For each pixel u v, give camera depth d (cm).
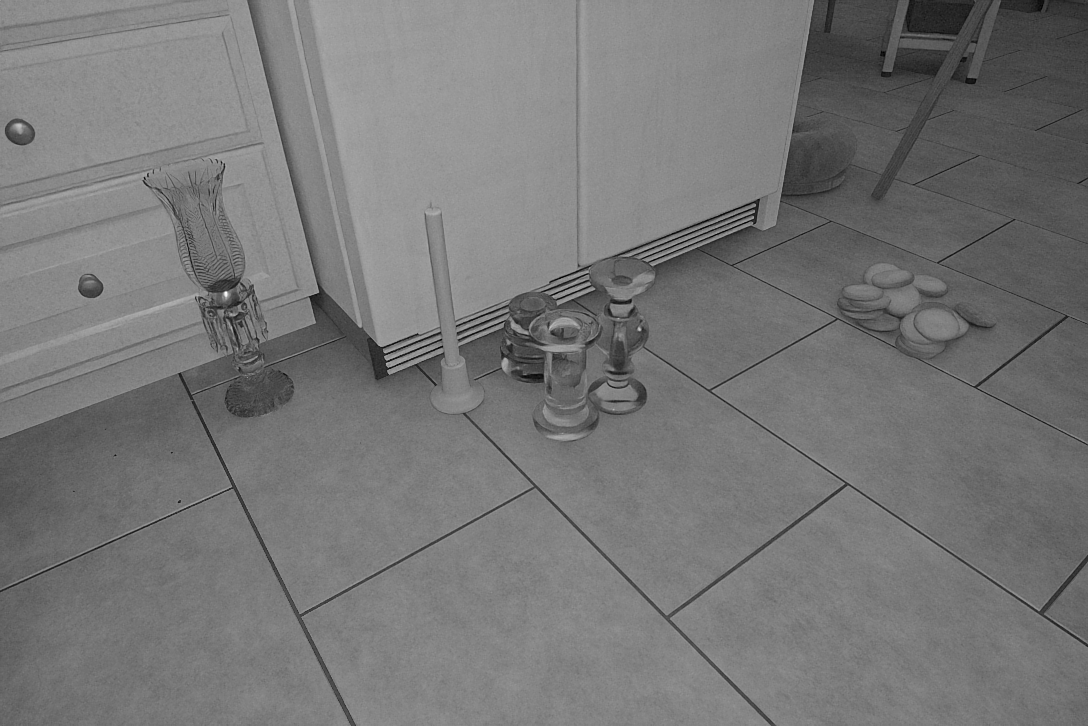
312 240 111.9
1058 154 186.5
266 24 90.8
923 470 94.0
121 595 81.6
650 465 96.6
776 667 72.1
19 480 97.6
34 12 77.3
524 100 97.4
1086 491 89.8
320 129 90.1
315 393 111.8
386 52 82.9
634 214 121.5
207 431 105.4
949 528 85.9
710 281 136.5
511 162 101.1
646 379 112.1
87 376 108.7
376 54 82.3
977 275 135.4
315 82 83.3
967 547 83.5
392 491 94.1
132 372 112.7
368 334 105.1
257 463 99.2
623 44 103.0
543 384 111.9
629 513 89.7
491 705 69.9
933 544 84.0
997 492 90.3
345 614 78.9
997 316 123.6
